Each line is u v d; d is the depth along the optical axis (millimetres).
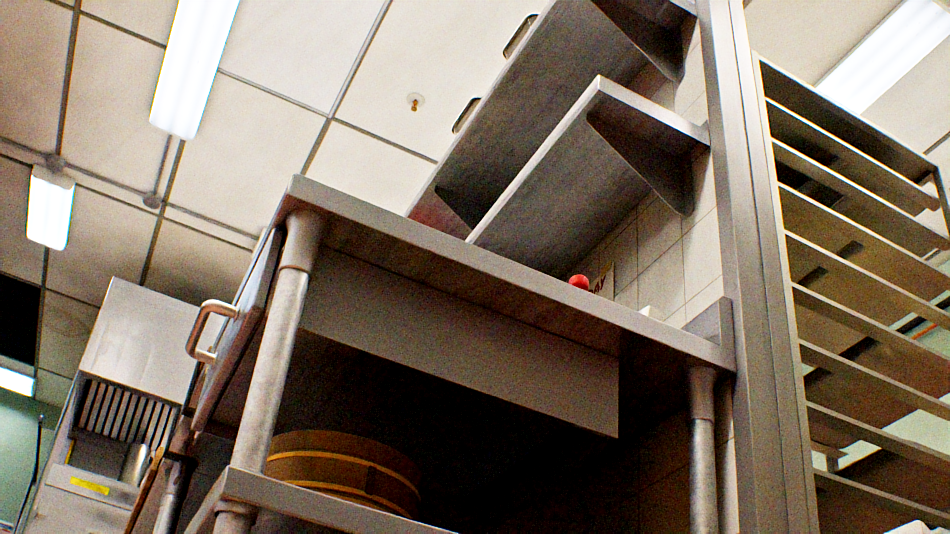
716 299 1519
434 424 1378
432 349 1233
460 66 3710
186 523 2262
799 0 3258
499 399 1250
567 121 1712
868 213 2032
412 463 1251
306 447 1193
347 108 3968
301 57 3755
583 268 2068
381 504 1175
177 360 4580
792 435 1347
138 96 4031
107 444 5036
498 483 1626
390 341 1208
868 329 1748
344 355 1238
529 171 1821
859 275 1814
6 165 4530
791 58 3479
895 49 3286
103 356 4397
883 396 1955
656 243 1783
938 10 3117
